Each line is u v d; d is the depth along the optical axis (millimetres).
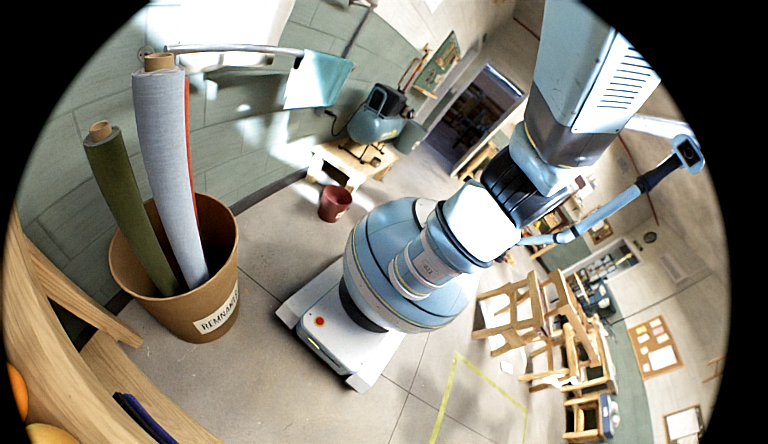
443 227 389
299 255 1201
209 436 496
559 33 53
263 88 578
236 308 816
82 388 87
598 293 2541
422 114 3198
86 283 393
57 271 199
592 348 1158
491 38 1735
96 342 393
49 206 172
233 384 773
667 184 1147
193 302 466
